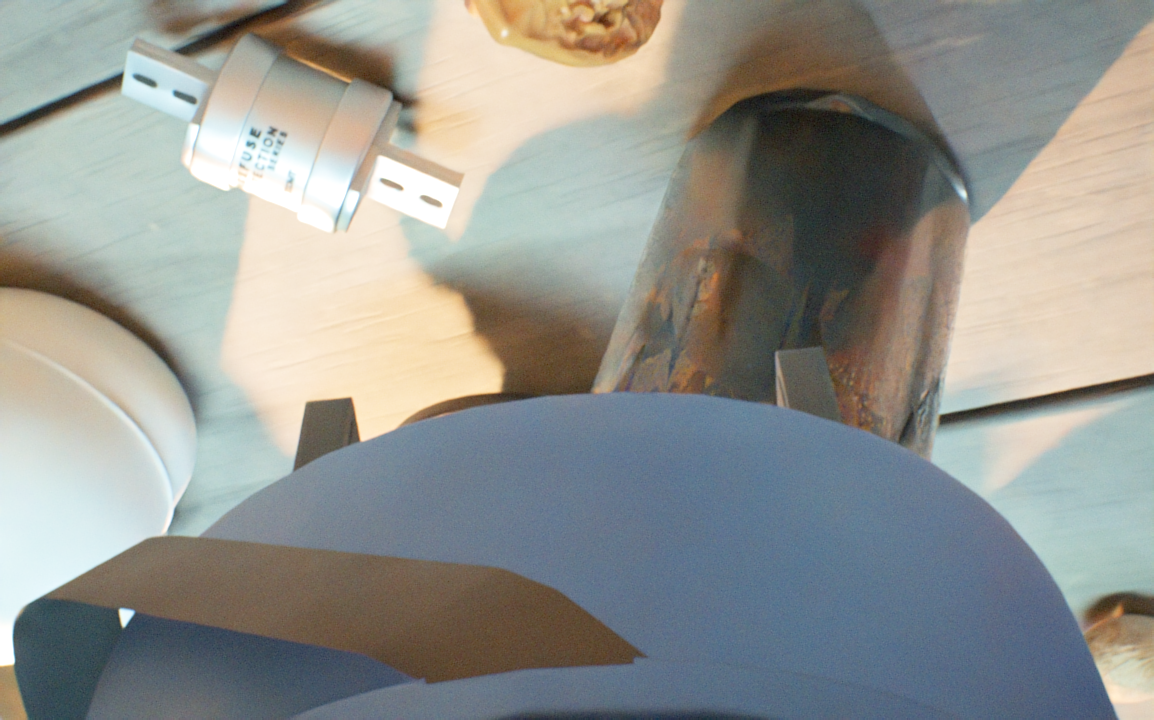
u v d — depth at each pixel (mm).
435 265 418
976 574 130
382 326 439
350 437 172
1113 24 322
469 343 435
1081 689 127
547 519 127
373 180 377
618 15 312
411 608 103
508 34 299
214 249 435
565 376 434
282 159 365
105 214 437
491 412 142
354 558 115
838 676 114
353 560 115
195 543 133
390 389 456
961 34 332
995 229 364
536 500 129
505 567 123
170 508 467
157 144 414
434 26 365
